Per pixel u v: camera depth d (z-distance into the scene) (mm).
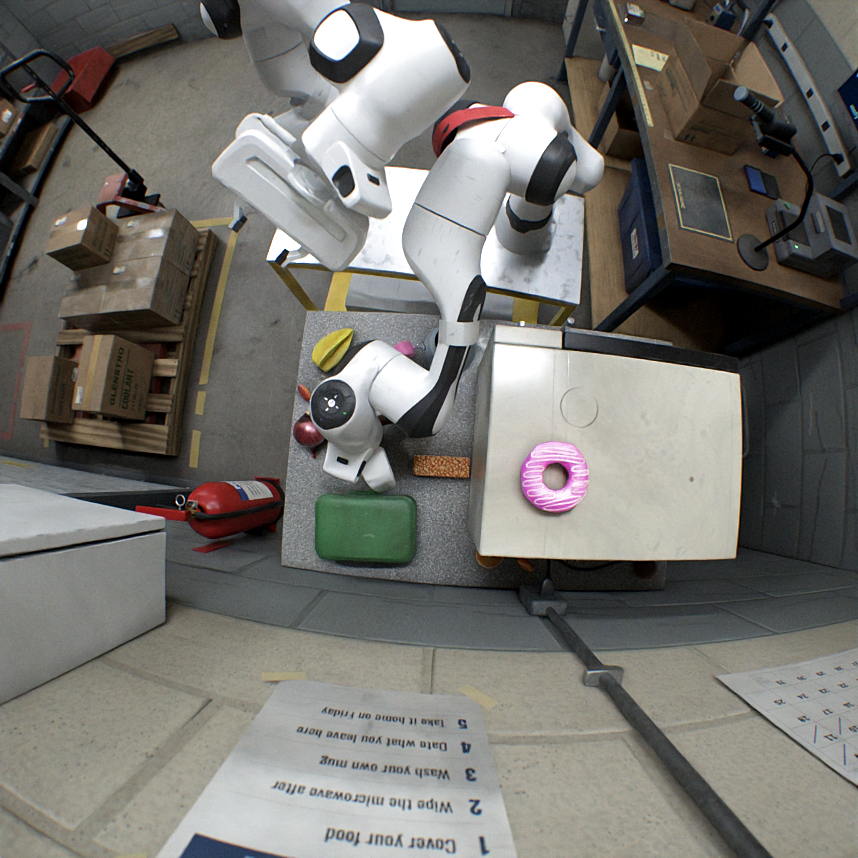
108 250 1523
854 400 863
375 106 299
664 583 868
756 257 880
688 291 1429
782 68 889
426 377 564
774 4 768
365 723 316
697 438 568
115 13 1698
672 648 487
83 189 2048
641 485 565
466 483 845
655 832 174
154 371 1737
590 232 1629
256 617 542
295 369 1827
